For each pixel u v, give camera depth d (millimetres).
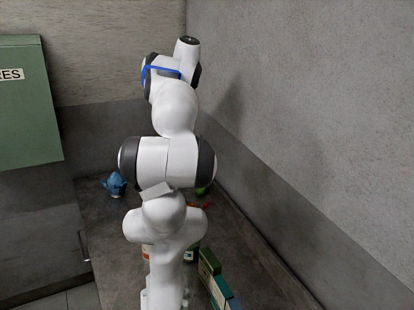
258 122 1178
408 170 691
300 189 1031
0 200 1606
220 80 1382
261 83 1117
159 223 706
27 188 1639
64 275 2020
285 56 980
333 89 836
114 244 1330
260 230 1304
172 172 665
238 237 1406
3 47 1130
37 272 1917
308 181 989
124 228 927
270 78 1067
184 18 1582
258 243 1280
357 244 856
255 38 1101
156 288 1037
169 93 713
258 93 1145
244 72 1202
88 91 1544
